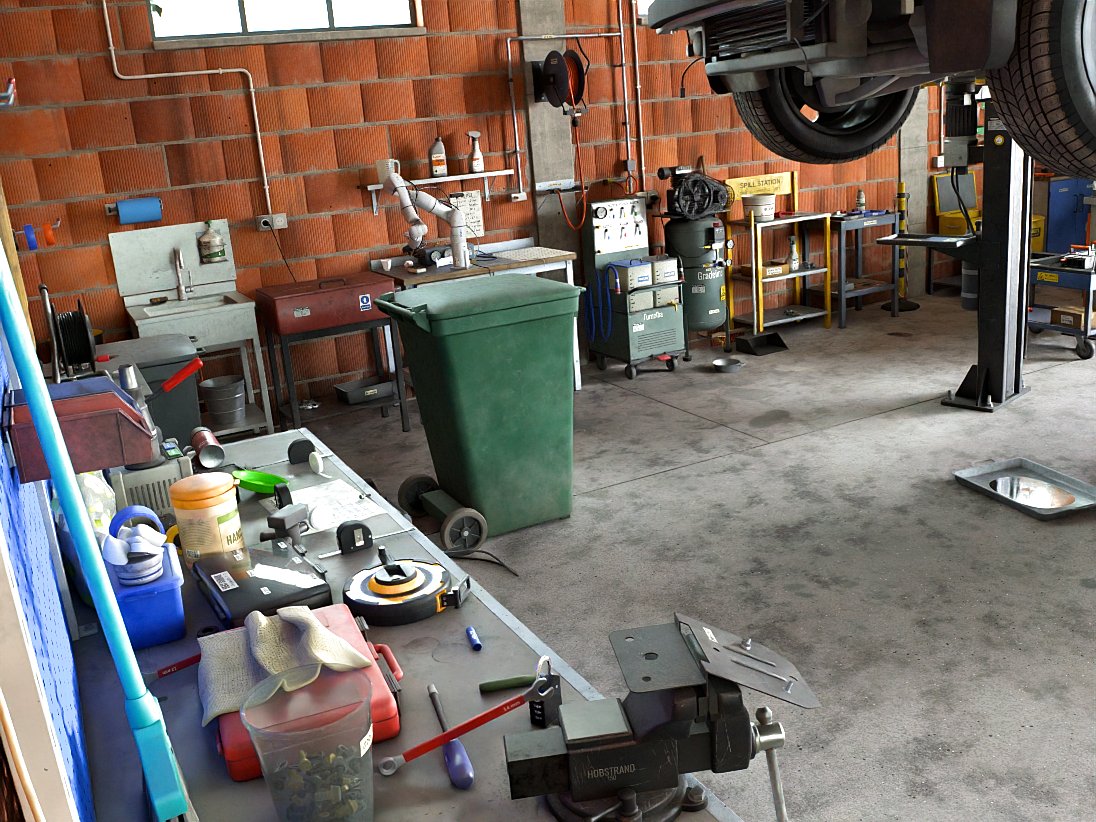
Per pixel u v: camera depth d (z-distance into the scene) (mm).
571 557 4073
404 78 6159
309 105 5935
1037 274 6342
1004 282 5271
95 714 1534
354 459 5528
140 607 1704
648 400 6156
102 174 5509
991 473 4534
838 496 4445
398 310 4024
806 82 2755
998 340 5373
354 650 1534
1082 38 2402
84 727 1501
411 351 4301
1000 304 5316
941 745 2699
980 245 5306
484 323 3979
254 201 5911
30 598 1089
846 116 4232
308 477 2536
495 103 6459
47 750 810
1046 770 2555
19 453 1209
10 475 1198
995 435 5026
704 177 6724
